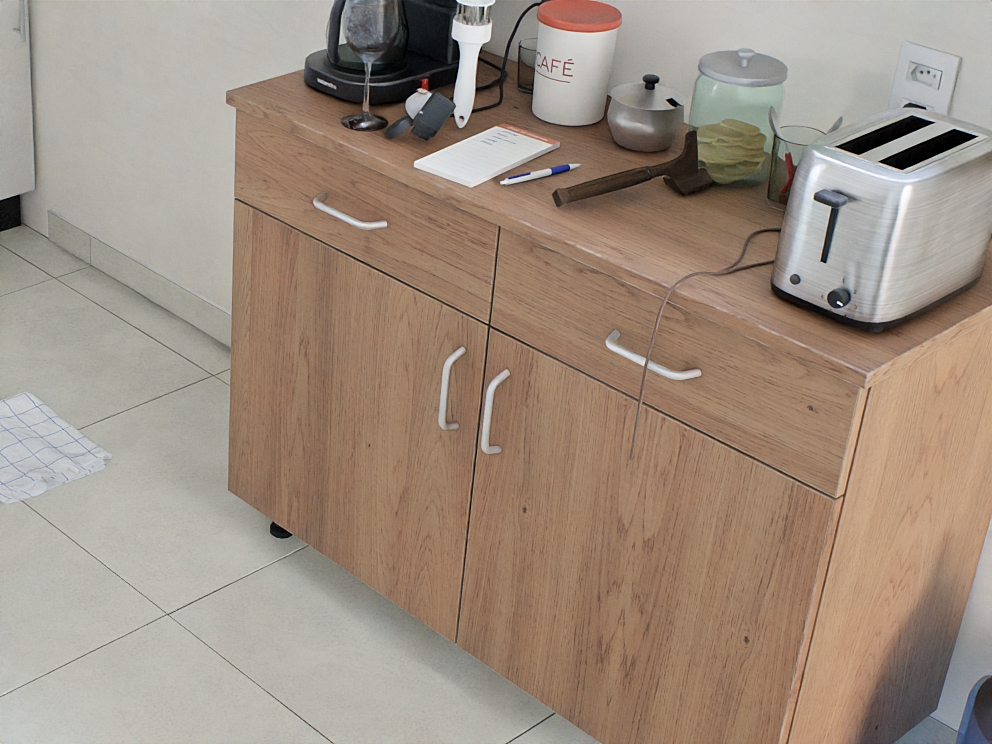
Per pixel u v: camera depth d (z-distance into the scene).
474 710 2.708
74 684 2.747
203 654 2.817
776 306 2.083
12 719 2.673
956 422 2.189
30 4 3.920
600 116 2.593
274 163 2.670
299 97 2.668
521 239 2.312
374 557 2.780
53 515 3.155
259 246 2.764
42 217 4.165
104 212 3.946
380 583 2.789
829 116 2.424
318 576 3.006
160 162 3.715
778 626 2.173
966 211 2.029
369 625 2.889
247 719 2.681
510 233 2.325
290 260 2.713
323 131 2.548
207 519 3.151
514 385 2.409
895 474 2.128
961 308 2.086
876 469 2.085
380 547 2.760
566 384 2.330
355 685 2.755
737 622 2.224
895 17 2.302
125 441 3.379
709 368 2.132
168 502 3.197
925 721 2.601
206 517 3.157
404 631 2.877
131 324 3.798
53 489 3.229
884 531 2.177
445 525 2.618
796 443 2.065
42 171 4.101
